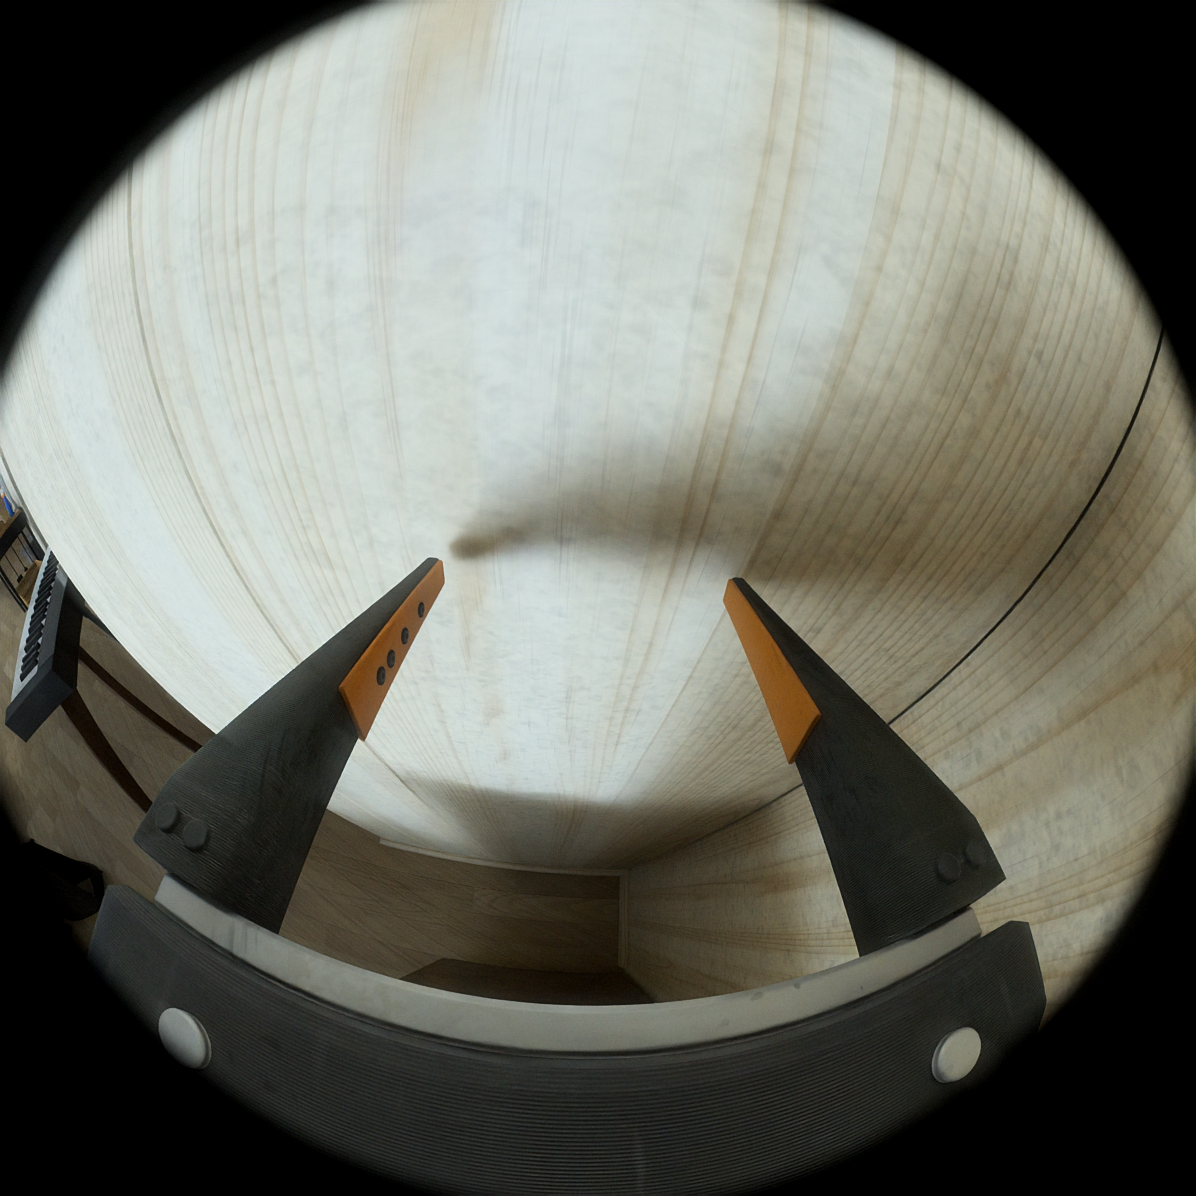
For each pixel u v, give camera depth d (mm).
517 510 101
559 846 530
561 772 248
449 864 849
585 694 168
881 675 157
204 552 113
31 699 201
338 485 95
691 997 345
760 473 90
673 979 418
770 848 302
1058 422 59
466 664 155
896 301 54
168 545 110
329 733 52
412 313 64
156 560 117
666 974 449
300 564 117
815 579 114
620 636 138
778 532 102
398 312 64
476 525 105
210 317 54
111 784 623
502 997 404
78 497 84
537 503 99
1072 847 54
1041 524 87
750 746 212
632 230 53
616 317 66
